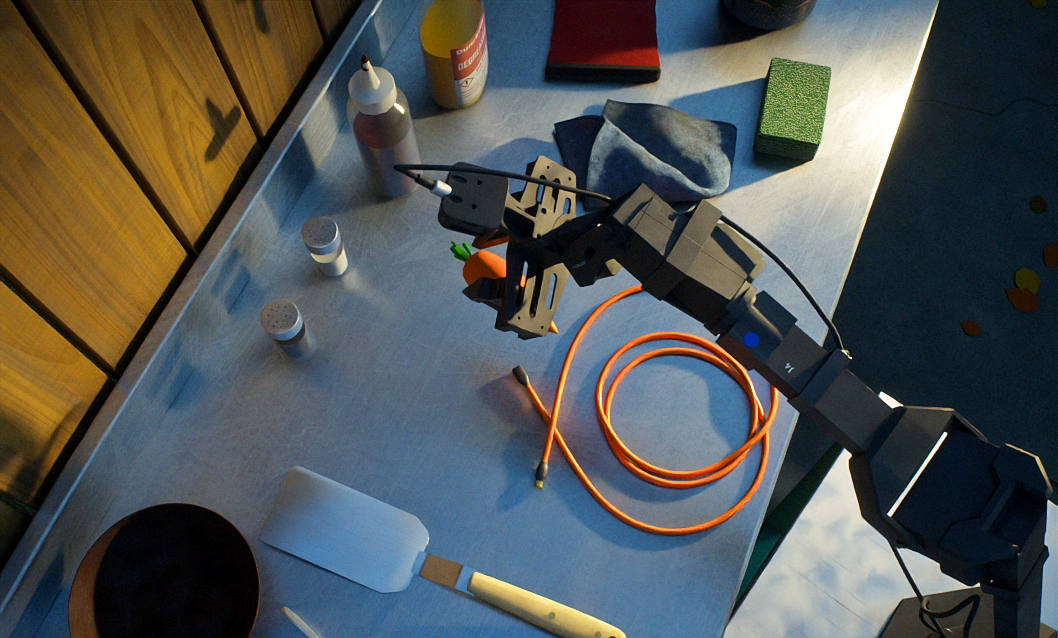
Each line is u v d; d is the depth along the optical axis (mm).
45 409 872
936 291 2037
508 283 782
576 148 1124
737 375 1009
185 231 983
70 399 903
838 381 713
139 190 886
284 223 1104
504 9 1223
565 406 1006
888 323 2010
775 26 1178
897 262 2067
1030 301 2020
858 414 709
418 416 1005
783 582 1049
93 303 883
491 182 742
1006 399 1936
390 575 935
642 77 1165
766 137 1098
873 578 1048
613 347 1032
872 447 702
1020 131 2194
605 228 710
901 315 2016
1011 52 2286
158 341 960
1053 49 2288
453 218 727
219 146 984
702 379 1015
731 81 1169
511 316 779
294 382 1024
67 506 901
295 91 1088
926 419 711
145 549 940
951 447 715
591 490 963
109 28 770
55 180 776
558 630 895
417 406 1010
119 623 918
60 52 729
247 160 1045
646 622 916
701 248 711
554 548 946
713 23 1206
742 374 1005
